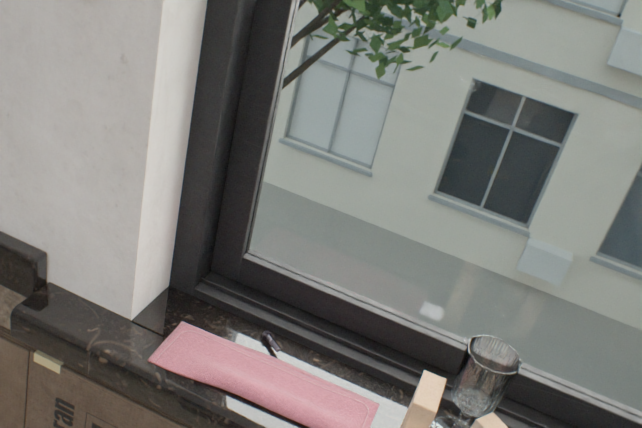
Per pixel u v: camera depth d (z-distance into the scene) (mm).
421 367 1039
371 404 966
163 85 842
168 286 1093
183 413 923
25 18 849
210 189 992
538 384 980
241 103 963
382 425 941
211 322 1043
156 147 885
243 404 917
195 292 1081
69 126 896
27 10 843
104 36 818
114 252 962
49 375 1060
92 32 822
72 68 855
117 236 947
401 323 1024
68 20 827
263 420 901
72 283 1021
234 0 852
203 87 920
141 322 1008
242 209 1039
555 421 1001
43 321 964
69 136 903
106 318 998
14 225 1014
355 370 1024
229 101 939
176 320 1029
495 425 829
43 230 996
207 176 979
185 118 933
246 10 880
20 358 1070
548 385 976
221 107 923
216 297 1072
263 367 980
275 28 898
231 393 929
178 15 813
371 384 1006
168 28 803
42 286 1027
